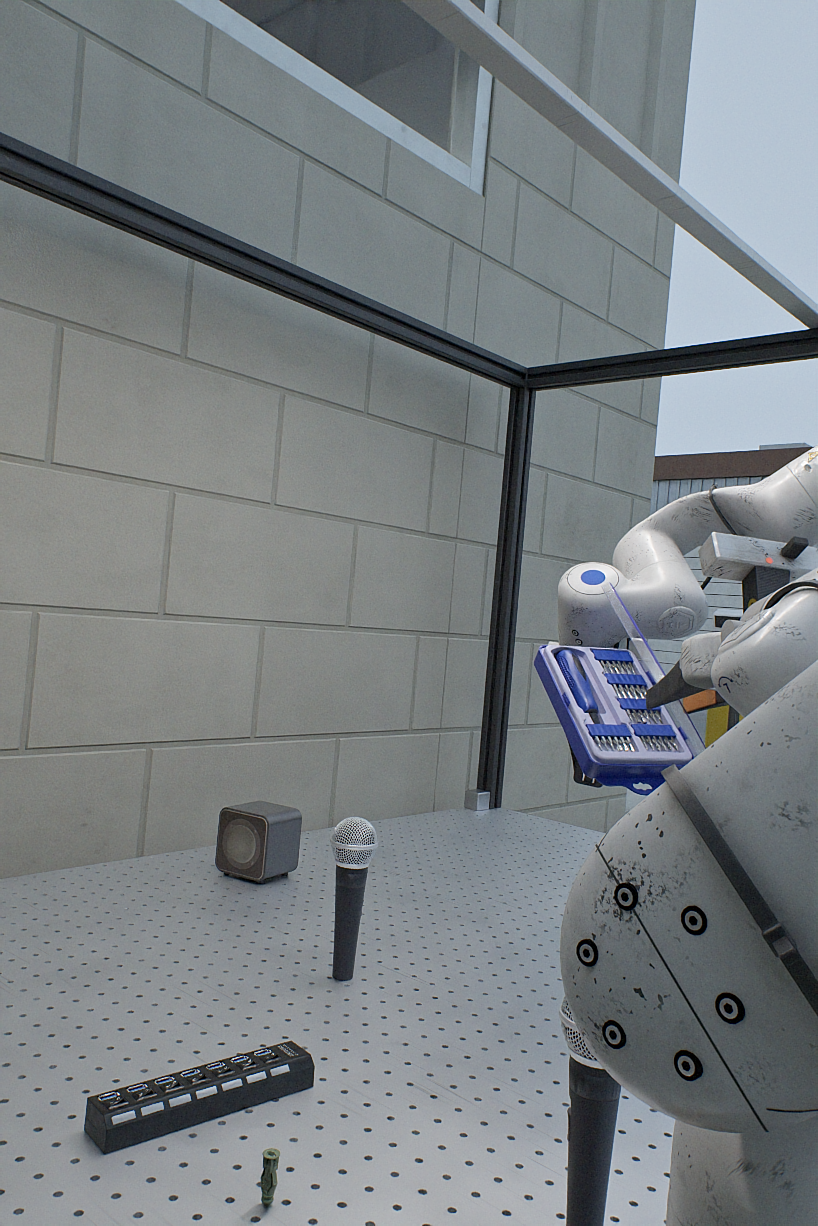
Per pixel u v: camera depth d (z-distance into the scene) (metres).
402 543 1.904
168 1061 0.796
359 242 1.771
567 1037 0.595
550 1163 0.692
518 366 1.944
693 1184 0.346
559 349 2.268
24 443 1.327
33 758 1.363
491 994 0.990
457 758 2.073
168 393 1.490
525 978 1.043
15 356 1.312
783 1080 0.256
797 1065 0.253
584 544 2.399
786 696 0.266
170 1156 0.662
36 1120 0.694
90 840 1.437
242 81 1.561
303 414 1.695
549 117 1.005
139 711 1.485
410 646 1.939
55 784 1.390
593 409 2.393
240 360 1.588
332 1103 0.748
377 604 1.861
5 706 1.329
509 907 1.297
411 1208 0.627
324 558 1.751
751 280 1.404
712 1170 0.340
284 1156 0.673
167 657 1.516
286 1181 0.644
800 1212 0.319
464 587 2.057
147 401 1.464
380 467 1.845
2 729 1.328
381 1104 0.753
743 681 0.536
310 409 1.706
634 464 2.558
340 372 1.754
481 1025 0.913
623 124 2.418
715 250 1.308
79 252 1.372
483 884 1.399
